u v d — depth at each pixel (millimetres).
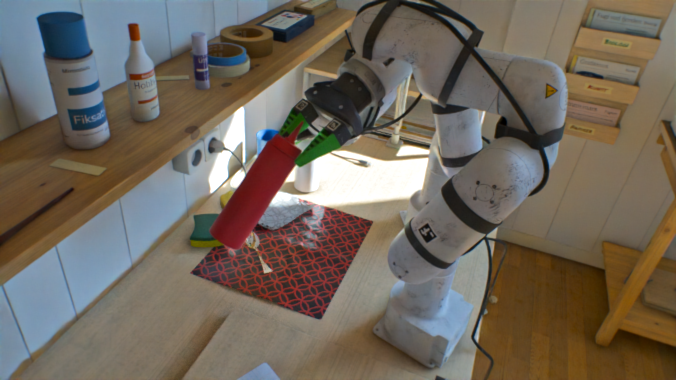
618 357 1874
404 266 720
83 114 656
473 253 1157
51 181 619
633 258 2114
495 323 1962
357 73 712
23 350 835
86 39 627
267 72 968
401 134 1623
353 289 1032
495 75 611
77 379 817
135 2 861
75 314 933
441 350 868
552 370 1801
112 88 852
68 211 574
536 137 608
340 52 1750
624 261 2093
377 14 674
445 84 662
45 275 835
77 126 662
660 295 1897
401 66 729
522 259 2293
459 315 896
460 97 667
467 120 910
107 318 922
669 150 1719
